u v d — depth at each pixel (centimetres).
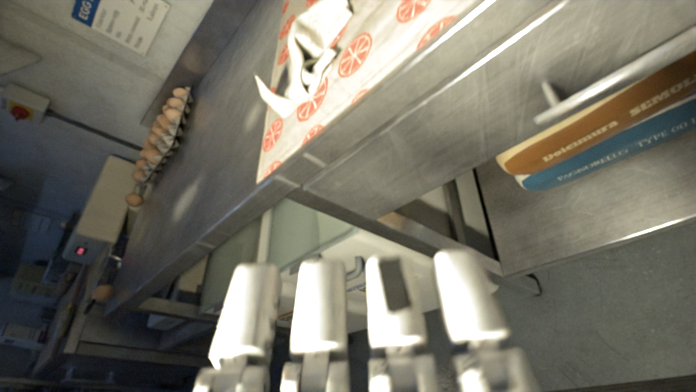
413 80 34.2
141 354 157.7
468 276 10.0
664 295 81.9
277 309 10.5
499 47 31.9
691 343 75.6
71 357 148.5
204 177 71.4
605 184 78.0
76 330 145.5
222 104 82.6
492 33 30.3
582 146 67.5
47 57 109.7
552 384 92.3
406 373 8.1
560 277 100.3
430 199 92.7
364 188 49.4
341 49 44.7
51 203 178.4
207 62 111.5
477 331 8.7
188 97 113.7
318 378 8.2
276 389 177.3
